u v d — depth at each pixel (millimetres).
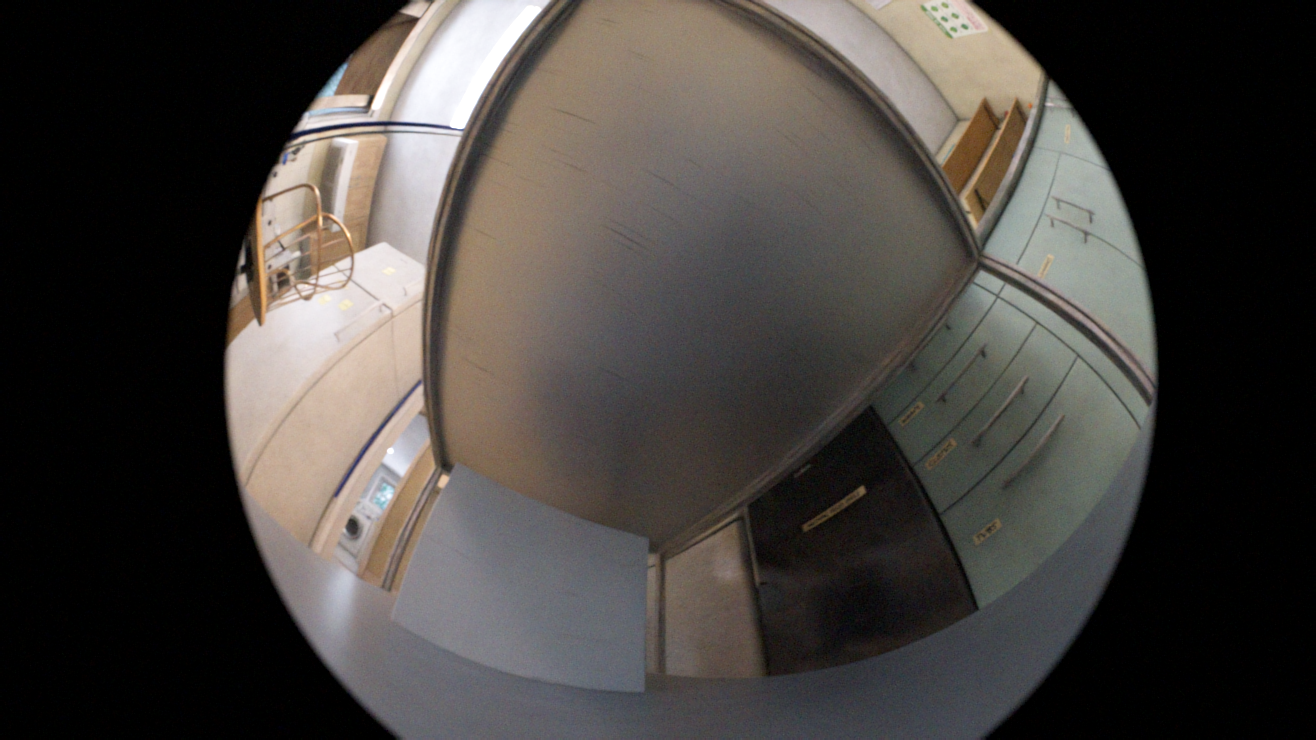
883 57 802
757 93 239
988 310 443
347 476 229
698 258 377
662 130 272
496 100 193
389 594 247
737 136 278
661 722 103
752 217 344
